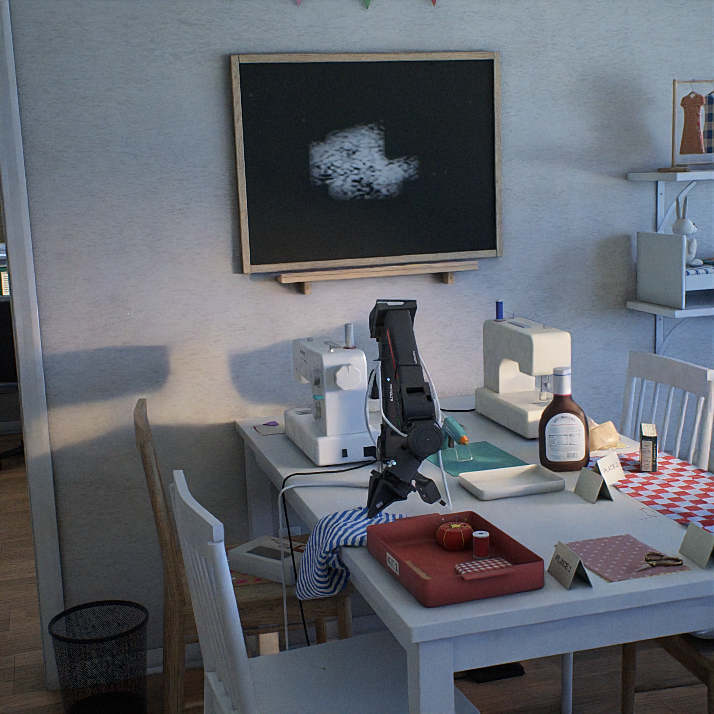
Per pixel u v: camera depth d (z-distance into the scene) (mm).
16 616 3730
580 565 1868
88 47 2953
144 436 2513
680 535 2096
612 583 1875
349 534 2115
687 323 3604
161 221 3077
